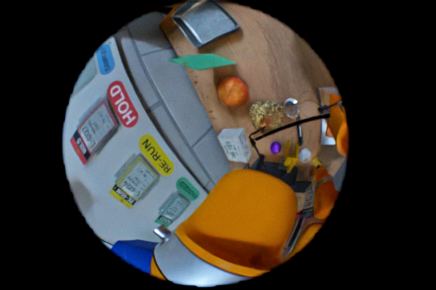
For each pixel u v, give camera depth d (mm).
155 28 170
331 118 88
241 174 57
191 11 93
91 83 93
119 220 168
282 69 145
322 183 107
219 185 59
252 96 257
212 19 113
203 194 454
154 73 255
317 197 101
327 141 133
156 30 179
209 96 348
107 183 167
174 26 163
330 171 149
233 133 358
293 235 899
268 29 78
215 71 264
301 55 76
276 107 212
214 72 268
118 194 185
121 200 191
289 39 65
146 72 234
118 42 100
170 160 324
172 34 197
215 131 459
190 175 389
